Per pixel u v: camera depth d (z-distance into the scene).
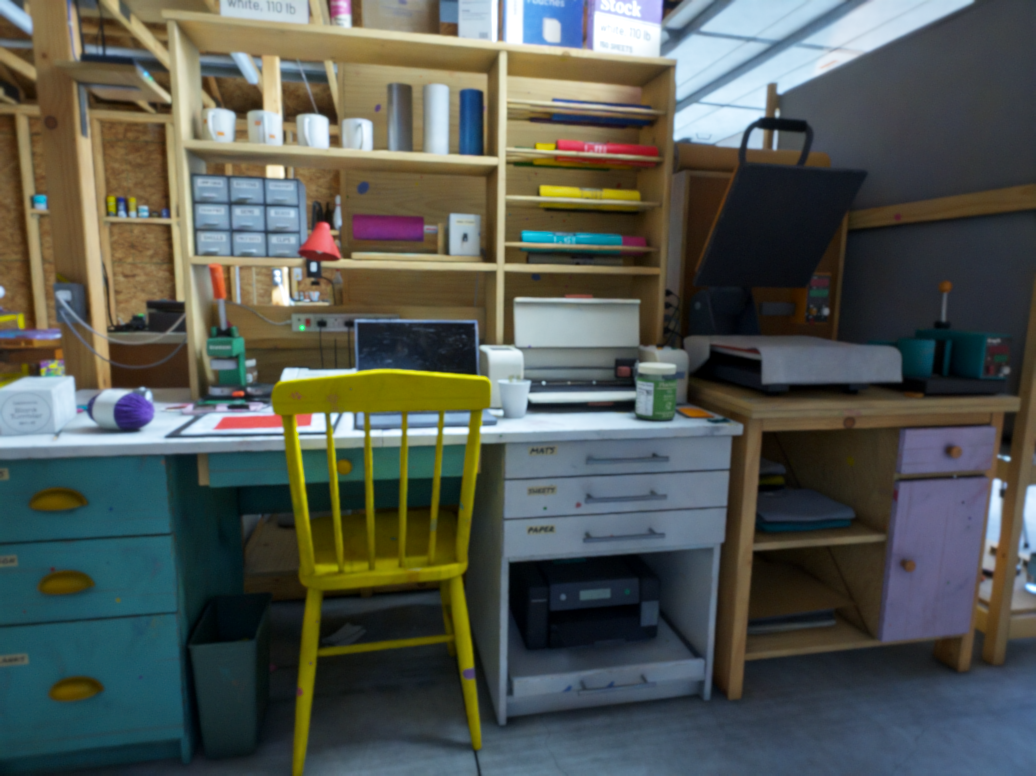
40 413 1.342
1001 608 1.878
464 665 1.501
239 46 1.787
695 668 1.676
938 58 2.117
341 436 1.378
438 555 1.512
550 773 1.454
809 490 1.962
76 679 1.361
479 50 1.784
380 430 1.438
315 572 1.413
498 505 1.562
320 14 4.156
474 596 2.004
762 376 1.602
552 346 1.836
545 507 1.519
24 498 1.290
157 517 1.347
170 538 1.359
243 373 1.798
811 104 2.737
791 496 1.920
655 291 2.006
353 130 1.811
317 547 1.546
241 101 6.776
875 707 1.705
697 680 1.705
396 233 1.869
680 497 1.587
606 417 1.624
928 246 2.168
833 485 1.949
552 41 1.925
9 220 6.546
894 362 1.681
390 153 1.760
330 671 1.820
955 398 1.696
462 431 1.442
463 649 1.498
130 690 1.391
